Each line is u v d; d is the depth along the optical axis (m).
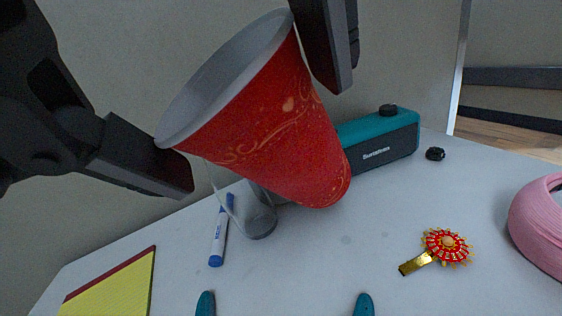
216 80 0.112
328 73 0.067
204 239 0.284
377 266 0.180
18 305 0.333
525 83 1.101
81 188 0.298
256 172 0.085
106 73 0.253
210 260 0.228
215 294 0.205
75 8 0.213
